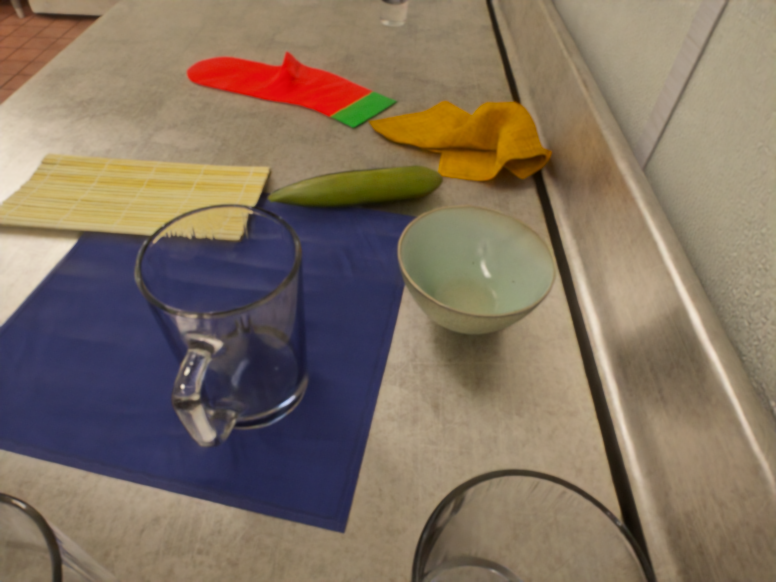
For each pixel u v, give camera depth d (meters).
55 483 0.314
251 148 0.576
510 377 0.386
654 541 0.309
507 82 0.724
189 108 0.630
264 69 0.707
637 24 0.453
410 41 0.804
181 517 0.305
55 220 0.463
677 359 0.310
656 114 0.407
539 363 0.397
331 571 0.290
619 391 0.377
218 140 0.584
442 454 0.342
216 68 0.702
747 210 0.300
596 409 0.371
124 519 0.303
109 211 0.478
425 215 0.409
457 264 0.437
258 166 0.553
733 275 0.309
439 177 0.515
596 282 0.436
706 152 0.343
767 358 0.277
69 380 0.363
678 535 0.295
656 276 0.340
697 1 0.362
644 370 0.348
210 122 0.610
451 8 0.916
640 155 0.430
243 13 0.850
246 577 0.286
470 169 0.568
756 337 0.286
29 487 0.312
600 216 0.436
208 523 0.304
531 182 0.560
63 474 0.318
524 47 0.729
